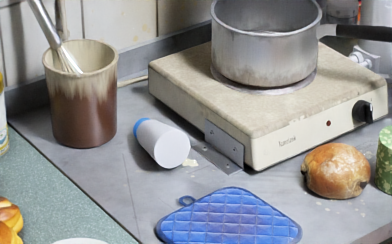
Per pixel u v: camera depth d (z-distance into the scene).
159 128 1.641
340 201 1.586
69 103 1.654
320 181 1.576
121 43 1.883
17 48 1.752
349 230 1.527
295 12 1.798
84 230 1.523
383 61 1.883
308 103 1.684
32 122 1.770
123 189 1.609
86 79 1.629
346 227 1.533
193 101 1.715
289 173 1.648
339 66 1.787
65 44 1.713
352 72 1.770
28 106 1.800
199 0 1.953
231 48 1.685
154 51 1.920
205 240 1.487
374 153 1.697
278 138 1.640
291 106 1.676
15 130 1.758
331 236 1.515
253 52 1.669
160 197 1.592
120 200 1.585
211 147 1.703
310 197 1.595
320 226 1.534
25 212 1.559
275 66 1.679
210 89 1.720
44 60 1.658
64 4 1.750
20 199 1.586
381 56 1.878
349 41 2.023
